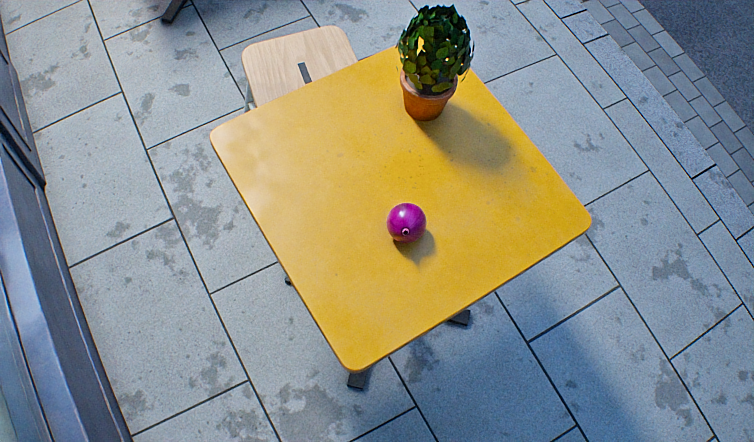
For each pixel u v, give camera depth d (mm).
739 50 2540
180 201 2080
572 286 2015
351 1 2498
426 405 1835
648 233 2111
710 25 2592
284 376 1853
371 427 1801
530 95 2335
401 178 1294
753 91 2439
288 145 1315
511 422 1822
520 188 1298
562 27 2503
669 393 1871
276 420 1797
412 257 1222
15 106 2026
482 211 1271
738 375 1901
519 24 2493
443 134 1345
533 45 2447
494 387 1866
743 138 2323
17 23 2410
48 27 2400
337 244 1226
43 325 1301
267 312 1934
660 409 1848
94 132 2184
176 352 1865
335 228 1240
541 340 1934
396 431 1799
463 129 1353
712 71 2466
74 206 2055
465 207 1273
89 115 2215
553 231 1259
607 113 2323
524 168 1319
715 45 2538
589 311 1980
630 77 2407
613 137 2276
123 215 2049
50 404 1229
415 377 1870
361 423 1805
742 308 2005
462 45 1162
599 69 2416
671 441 1805
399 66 1418
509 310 1971
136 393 1804
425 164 1311
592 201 2153
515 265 1224
